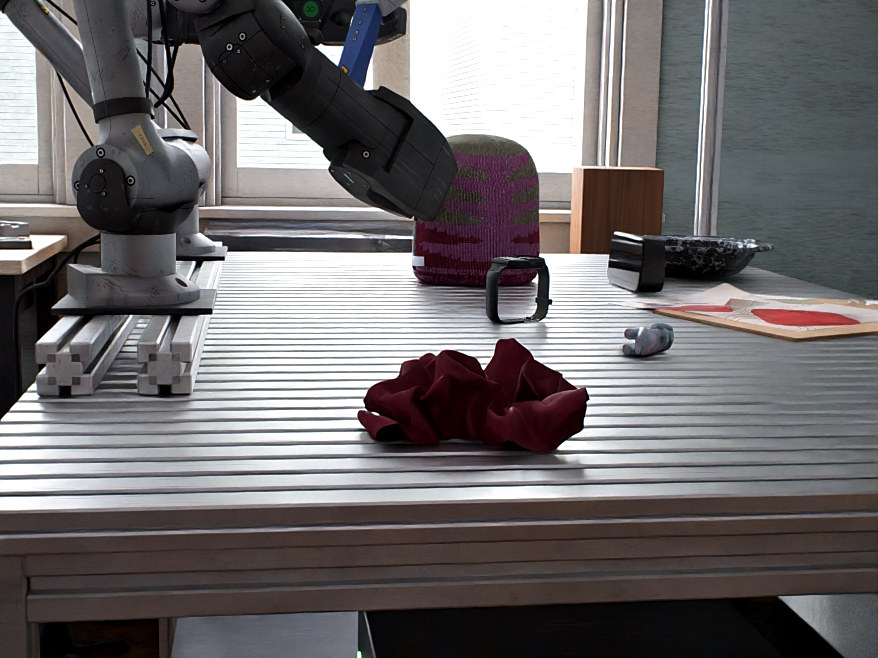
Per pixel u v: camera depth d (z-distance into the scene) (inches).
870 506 27.81
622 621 44.20
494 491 27.13
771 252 117.55
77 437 31.14
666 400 37.01
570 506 26.78
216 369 40.41
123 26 42.16
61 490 26.55
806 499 27.56
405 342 46.44
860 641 77.16
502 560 27.00
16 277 88.10
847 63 115.76
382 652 41.13
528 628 43.40
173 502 25.85
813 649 94.53
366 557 26.55
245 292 60.00
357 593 26.64
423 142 45.06
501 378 35.39
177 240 59.42
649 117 113.15
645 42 112.04
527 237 64.64
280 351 44.22
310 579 26.82
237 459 29.65
